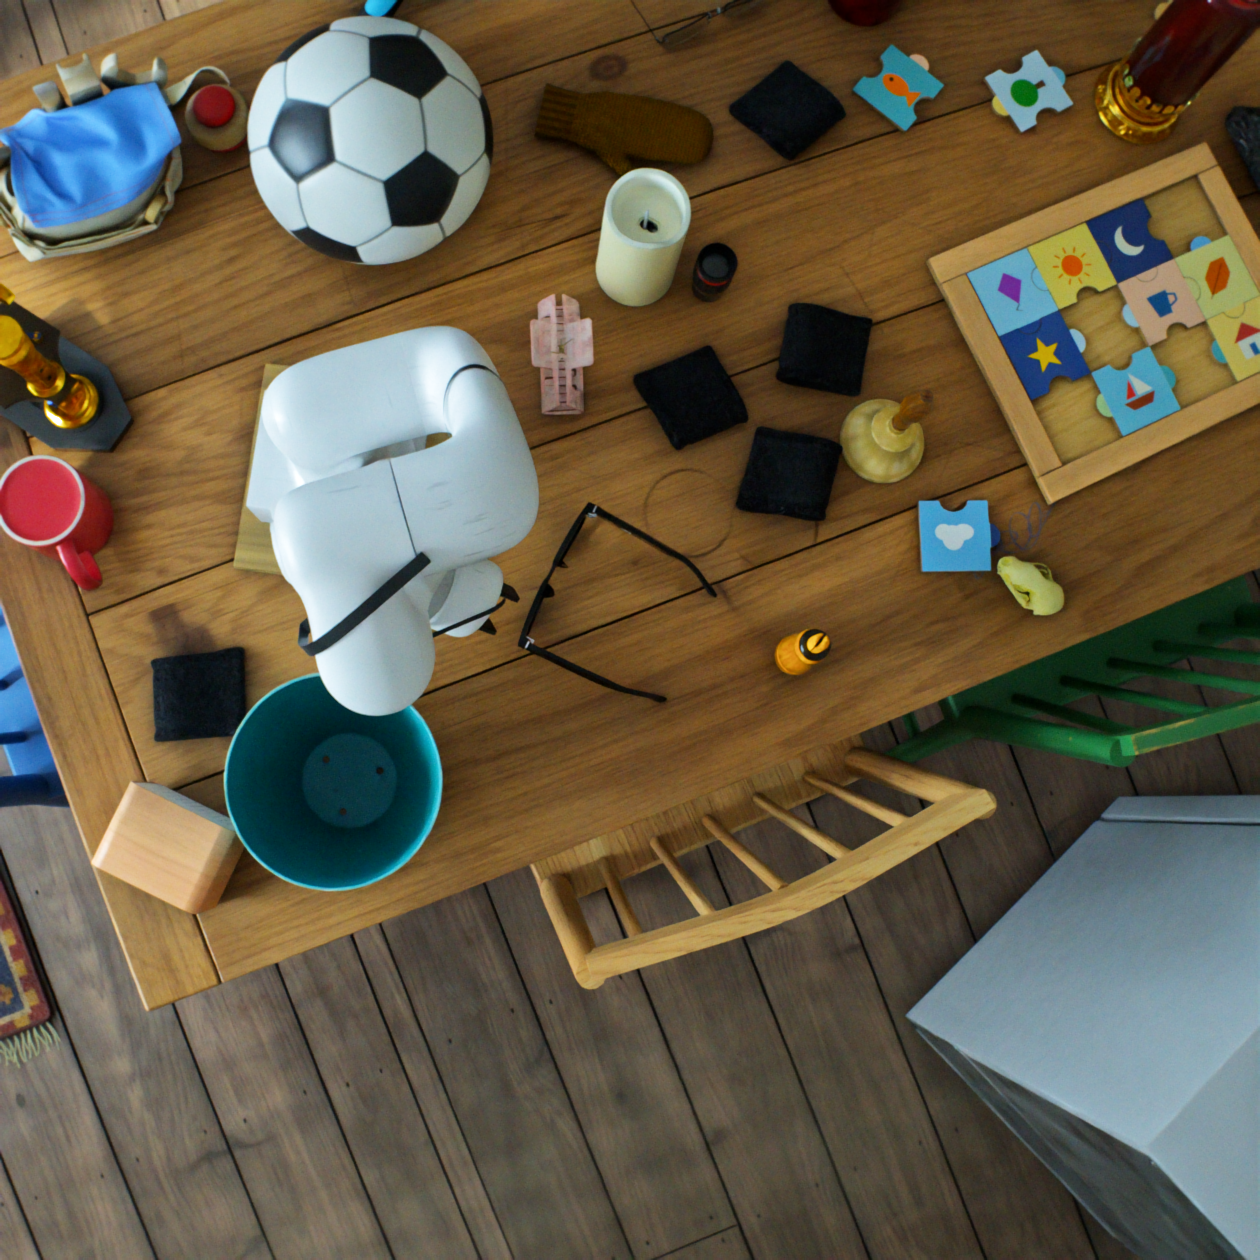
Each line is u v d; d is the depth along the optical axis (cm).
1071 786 217.2
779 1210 207.3
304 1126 203.6
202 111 135.8
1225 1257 137.7
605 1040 208.1
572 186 143.3
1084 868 201.7
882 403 142.1
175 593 136.1
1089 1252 209.9
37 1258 198.5
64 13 218.4
